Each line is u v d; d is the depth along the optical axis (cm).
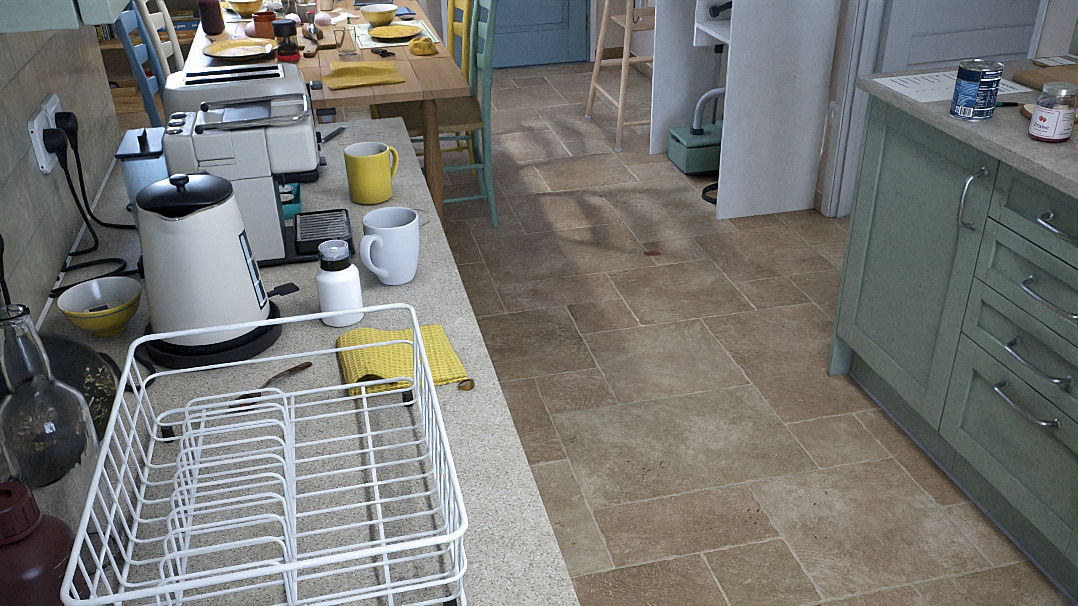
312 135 143.1
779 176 385.3
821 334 306.3
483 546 94.4
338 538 95.9
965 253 214.9
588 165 447.5
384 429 112.1
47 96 155.9
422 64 319.9
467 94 297.1
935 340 231.5
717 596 208.8
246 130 140.3
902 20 348.9
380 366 120.3
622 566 217.5
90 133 180.5
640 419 267.4
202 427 109.8
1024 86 229.0
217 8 360.2
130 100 533.0
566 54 610.0
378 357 121.9
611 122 503.8
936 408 233.4
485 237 378.2
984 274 209.5
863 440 256.9
